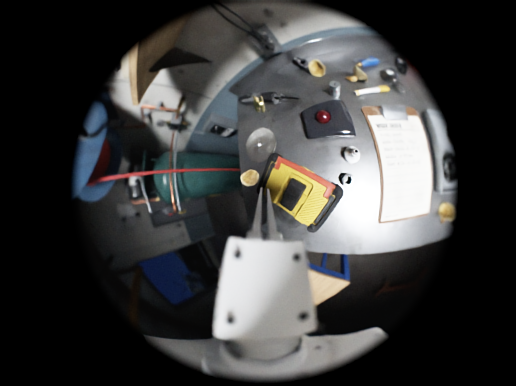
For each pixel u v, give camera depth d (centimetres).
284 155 26.8
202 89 24.0
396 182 8.3
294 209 24.8
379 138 9.7
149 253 99.8
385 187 10.7
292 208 24.0
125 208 61.3
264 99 23.2
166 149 63.7
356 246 15.9
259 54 12.3
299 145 23.7
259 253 5.8
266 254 5.8
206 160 75.8
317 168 21.9
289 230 28.8
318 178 19.5
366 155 13.4
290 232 28.7
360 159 14.7
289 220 28.5
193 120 44.9
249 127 33.0
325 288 23.9
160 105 17.0
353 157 14.3
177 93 18.5
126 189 19.9
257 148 29.6
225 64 14.6
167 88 12.4
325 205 19.1
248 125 33.2
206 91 26.3
